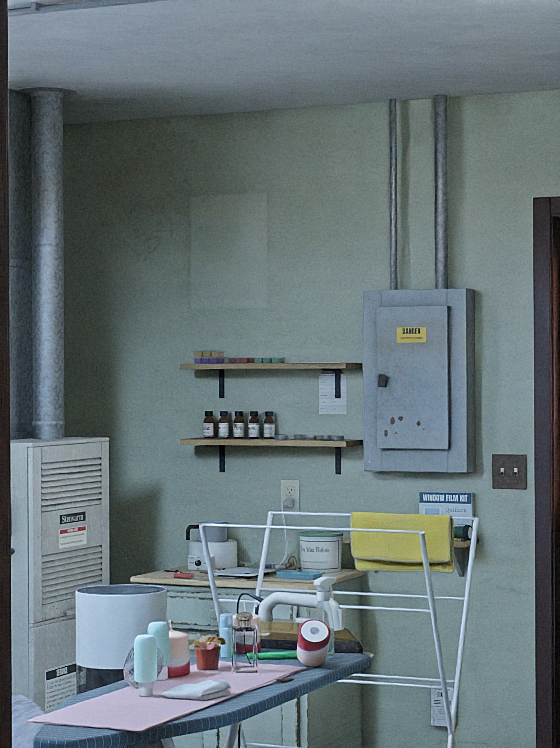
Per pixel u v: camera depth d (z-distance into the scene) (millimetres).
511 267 5904
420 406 5909
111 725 3326
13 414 5778
